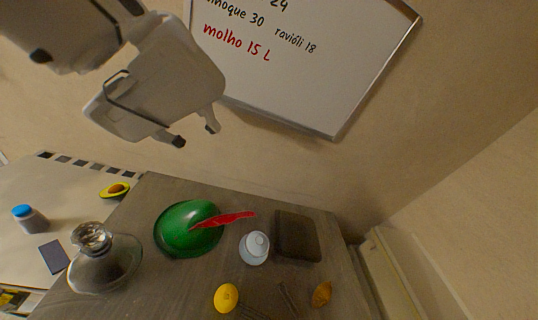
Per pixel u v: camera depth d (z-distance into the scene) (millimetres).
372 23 473
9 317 737
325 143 765
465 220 831
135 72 159
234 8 443
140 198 600
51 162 660
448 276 831
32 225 463
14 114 602
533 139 669
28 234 472
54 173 634
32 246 459
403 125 718
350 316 568
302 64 541
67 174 652
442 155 844
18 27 107
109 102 173
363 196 1043
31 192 555
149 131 228
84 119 635
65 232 517
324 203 1072
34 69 510
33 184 575
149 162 792
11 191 531
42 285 413
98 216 590
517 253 635
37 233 484
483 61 552
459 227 847
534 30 484
